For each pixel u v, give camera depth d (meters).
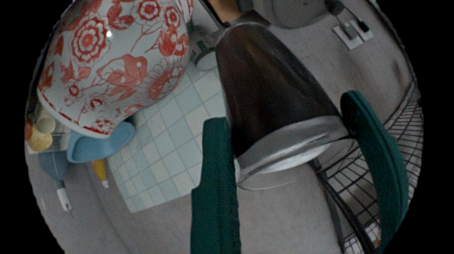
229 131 0.080
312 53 0.339
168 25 0.103
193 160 0.457
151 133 0.507
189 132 0.458
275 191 0.386
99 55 0.078
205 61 0.354
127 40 0.084
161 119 0.490
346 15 0.275
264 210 0.395
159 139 0.496
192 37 0.334
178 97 0.467
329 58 0.323
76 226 0.428
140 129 0.525
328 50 0.321
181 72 0.164
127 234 0.629
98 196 0.708
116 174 0.599
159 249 0.546
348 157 0.318
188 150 0.461
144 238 0.574
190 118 0.455
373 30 0.236
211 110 0.434
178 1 0.140
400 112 0.232
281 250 0.377
